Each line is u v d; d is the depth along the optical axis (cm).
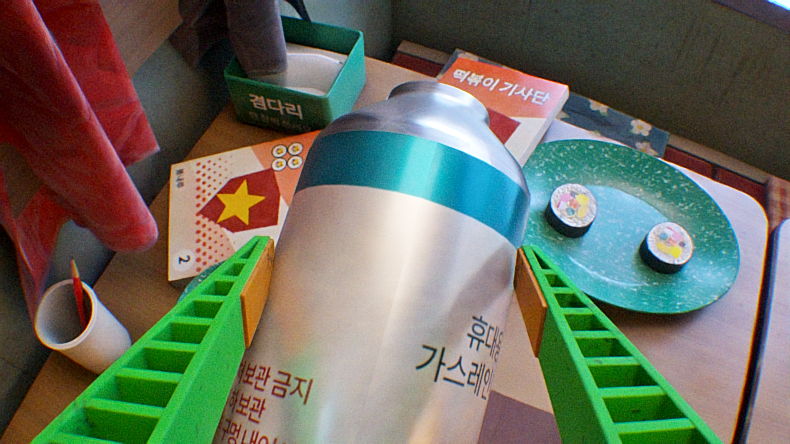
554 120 61.2
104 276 52.2
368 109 16.1
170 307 50.6
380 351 13.2
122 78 45.0
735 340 48.1
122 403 8.7
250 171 55.3
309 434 12.6
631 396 9.4
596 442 8.7
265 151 56.3
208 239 52.0
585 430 9.3
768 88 81.1
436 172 14.7
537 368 47.6
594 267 51.8
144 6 47.0
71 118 33.8
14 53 28.7
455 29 102.8
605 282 50.6
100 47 41.9
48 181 42.2
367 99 62.9
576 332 11.4
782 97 80.9
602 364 10.3
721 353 47.5
